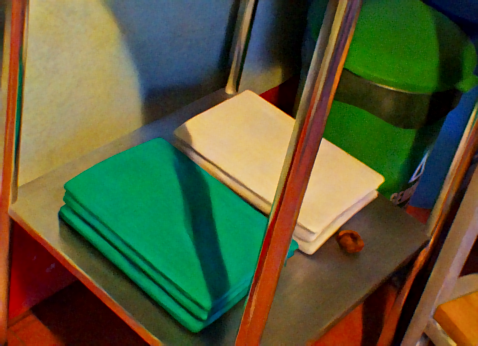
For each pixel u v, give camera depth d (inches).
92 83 45.67
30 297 51.25
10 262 45.18
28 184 44.18
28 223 42.25
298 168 29.52
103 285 40.26
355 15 26.45
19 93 39.34
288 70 61.13
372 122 51.39
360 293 43.21
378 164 53.12
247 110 49.49
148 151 45.07
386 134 51.79
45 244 41.83
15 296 50.06
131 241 40.27
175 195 43.01
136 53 47.20
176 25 48.64
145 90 49.52
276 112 50.03
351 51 50.03
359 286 43.56
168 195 42.90
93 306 52.84
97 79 45.81
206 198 43.33
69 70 43.79
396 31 51.87
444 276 42.70
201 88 53.83
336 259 44.66
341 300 42.60
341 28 26.57
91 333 51.33
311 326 40.97
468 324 43.07
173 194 43.03
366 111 51.09
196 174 44.56
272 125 48.93
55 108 44.45
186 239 40.91
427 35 52.35
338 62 27.29
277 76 60.37
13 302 50.21
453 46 52.13
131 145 48.08
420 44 51.40
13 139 40.65
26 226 42.40
